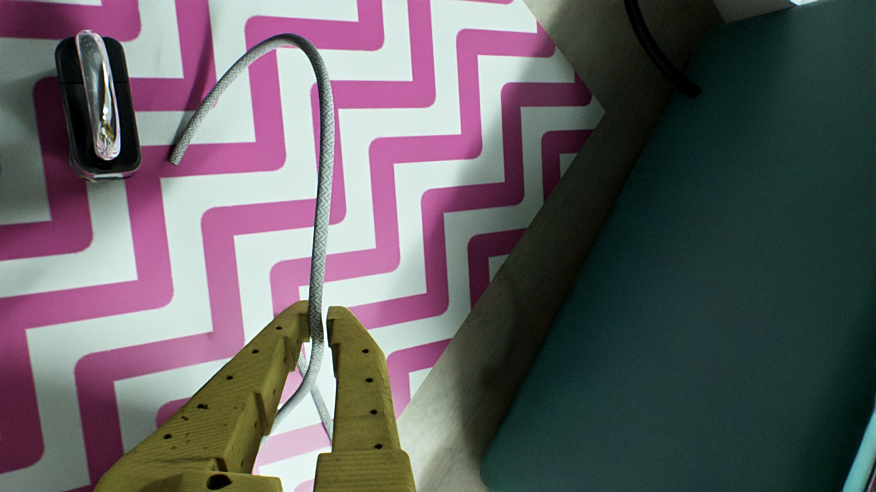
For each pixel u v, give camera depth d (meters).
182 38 0.222
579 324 0.293
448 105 0.279
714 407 0.222
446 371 0.292
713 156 0.289
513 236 0.303
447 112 0.279
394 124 0.266
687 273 0.263
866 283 0.207
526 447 0.276
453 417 0.297
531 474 0.266
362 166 0.261
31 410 0.209
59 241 0.208
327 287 0.258
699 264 0.261
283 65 0.241
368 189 0.263
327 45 0.249
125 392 0.223
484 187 0.292
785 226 0.241
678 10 0.349
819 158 0.246
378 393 0.147
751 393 0.215
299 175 0.247
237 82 0.233
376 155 0.263
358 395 0.147
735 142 0.283
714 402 0.223
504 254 0.302
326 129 0.164
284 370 0.166
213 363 0.237
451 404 0.295
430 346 0.285
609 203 0.336
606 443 0.247
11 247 0.202
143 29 0.215
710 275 0.254
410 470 0.118
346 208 0.259
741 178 0.269
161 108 0.220
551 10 0.305
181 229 0.227
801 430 0.197
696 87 0.319
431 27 0.271
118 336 0.220
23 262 0.204
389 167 0.267
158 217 0.223
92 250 0.214
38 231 0.205
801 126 0.261
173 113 0.223
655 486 0.222
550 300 0.321
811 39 0.283
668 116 0.328
